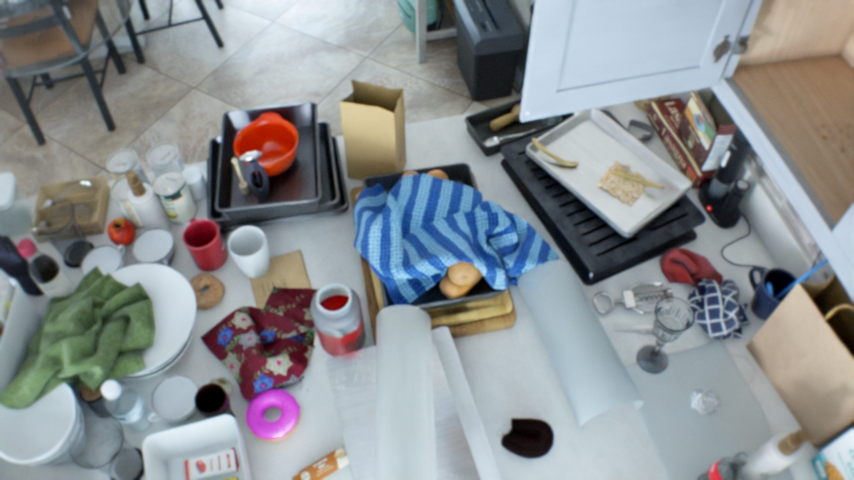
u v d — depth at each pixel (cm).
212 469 120.7
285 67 327.8
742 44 104.4
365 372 127.2
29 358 131.0
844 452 111.2
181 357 136.5
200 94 317.1
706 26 100.1
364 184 151.5
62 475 121.1
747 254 151.4
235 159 142.6
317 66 328.0
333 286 127.8
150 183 163.2
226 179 150.4
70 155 294.7
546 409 130.1
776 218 146.5
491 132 173.4
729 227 155.0
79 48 268.5
